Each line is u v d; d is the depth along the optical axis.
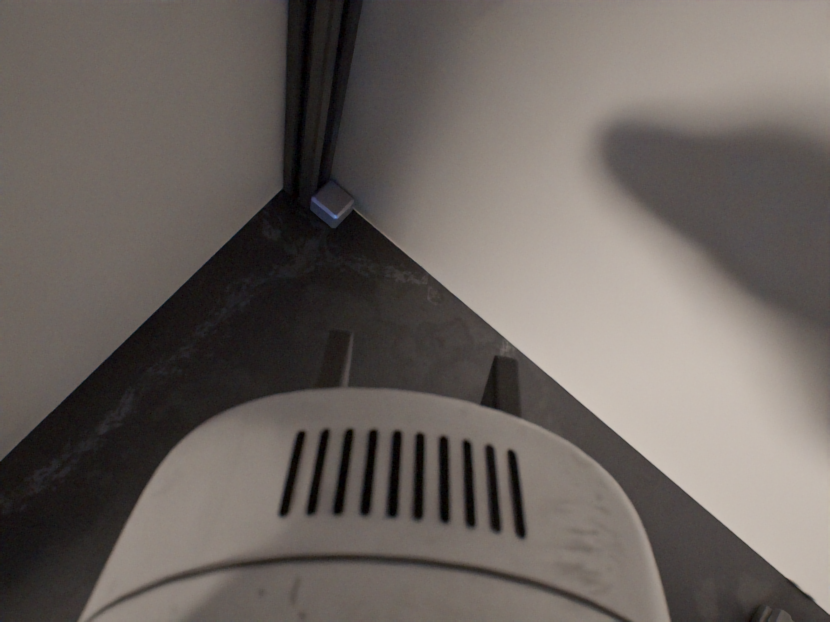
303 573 0.065
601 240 0.262
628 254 0.258
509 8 0.201
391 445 0.078
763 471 0.322
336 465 0.075
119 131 0.209
